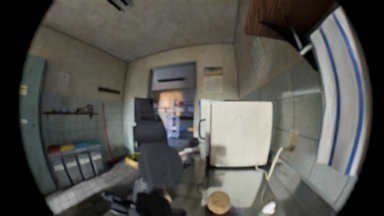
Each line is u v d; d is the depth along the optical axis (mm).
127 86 2021
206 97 1577
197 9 836
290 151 267
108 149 1515
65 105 645
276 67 396
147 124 181
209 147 488
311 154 146
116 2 434
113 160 1382
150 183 88
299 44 113
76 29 415
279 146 362
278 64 370
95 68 1205
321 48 53
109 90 1623
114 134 1746
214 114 484
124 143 2002
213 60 1568
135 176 1245
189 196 267
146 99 380
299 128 236
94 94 1267
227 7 758
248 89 973
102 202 455
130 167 1474
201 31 1269
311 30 96
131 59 1947
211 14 910
